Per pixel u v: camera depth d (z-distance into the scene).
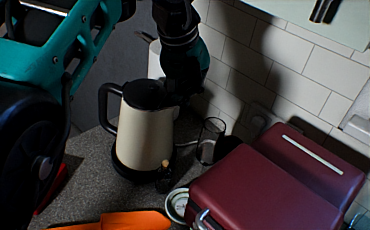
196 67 0.428
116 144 0.776
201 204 0.431
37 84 0.216
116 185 0.756
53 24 0.253
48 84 0.228
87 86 1.771
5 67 0.208
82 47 0.276
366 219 0.733
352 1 0.296
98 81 1.650
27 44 0.222
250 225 0.402
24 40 0.236
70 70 1.844
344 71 0.631
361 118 0.650
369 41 0.299
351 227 0.768
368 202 0.712
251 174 0.469
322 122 0.708
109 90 0.721
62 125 0.217
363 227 0.747
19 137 0.183
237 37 0.778
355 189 0.521
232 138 0.828
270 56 0.734
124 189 0.750
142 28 1.206
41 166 0.198
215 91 0.909
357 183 0.531
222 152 0.838
